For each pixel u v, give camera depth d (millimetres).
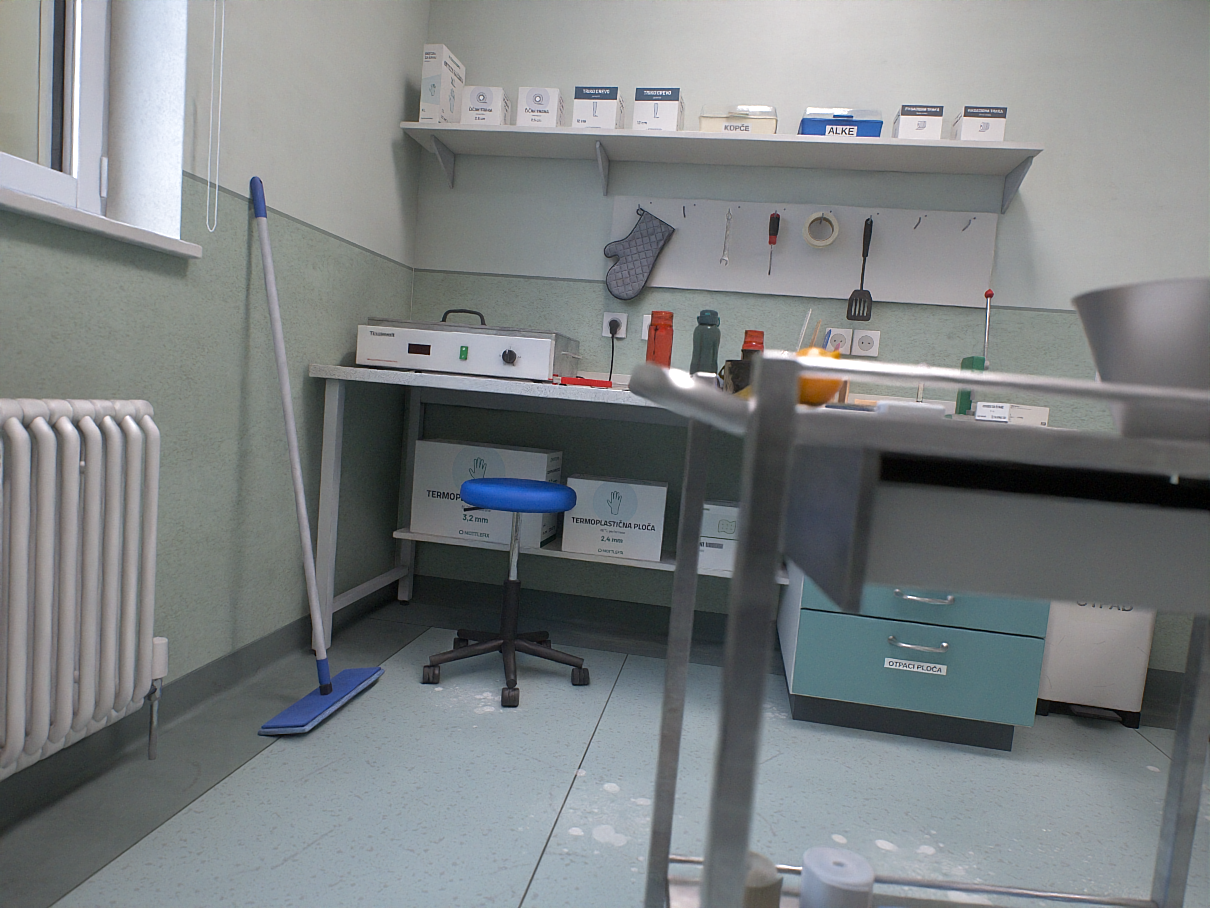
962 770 1894
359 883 1282
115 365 1519
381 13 2412
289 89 1985
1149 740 2188
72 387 1426
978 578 516
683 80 2624
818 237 2576
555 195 2722
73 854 1294
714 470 2704
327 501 2230
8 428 1191
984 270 2502
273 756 1673
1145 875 1508
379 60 2429
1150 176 2421
